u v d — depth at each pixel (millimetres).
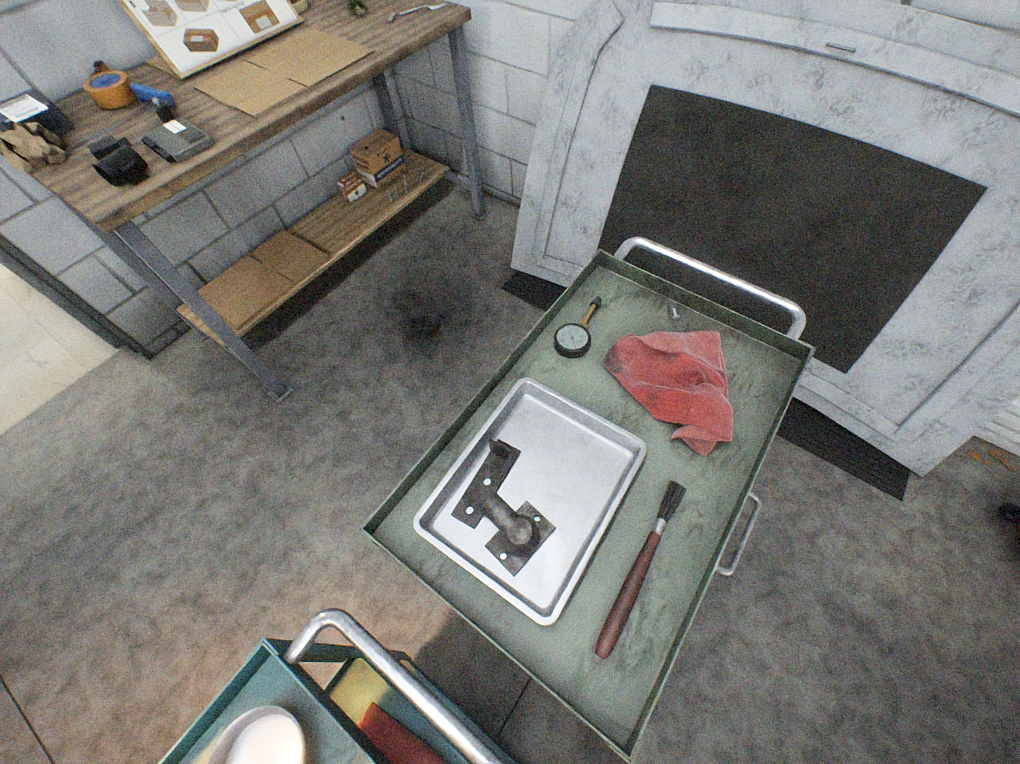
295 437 1680
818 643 1300
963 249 1211
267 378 1672
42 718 1245
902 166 1190
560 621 634
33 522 1532
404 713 857
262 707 557
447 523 706
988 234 1164
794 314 866
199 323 1741
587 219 1794
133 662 1310
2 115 1133
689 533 693
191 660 1310
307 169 2058
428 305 2008
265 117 1241
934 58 1052
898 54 1081
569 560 674
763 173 1383
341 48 1436
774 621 1331
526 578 662
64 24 1261
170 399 1778
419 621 1351
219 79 1345
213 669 1297
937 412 1417
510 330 1924
